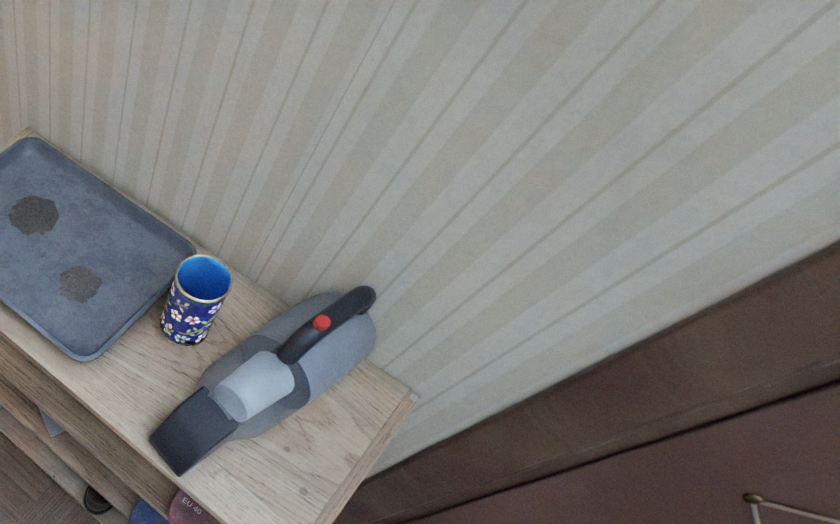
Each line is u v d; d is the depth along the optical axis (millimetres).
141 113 728
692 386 477
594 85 402
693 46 357
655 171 411
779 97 346
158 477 842
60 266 794
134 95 716
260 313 769
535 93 429
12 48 819
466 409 683
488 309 575
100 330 749
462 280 574
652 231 436
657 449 580
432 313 625
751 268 410
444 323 623
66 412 885
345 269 669
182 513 798
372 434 695
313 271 706
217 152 684
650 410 515
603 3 372
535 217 487
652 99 386
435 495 811
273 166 641
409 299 634
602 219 454
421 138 509
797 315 398
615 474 634
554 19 394
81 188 857
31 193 851
